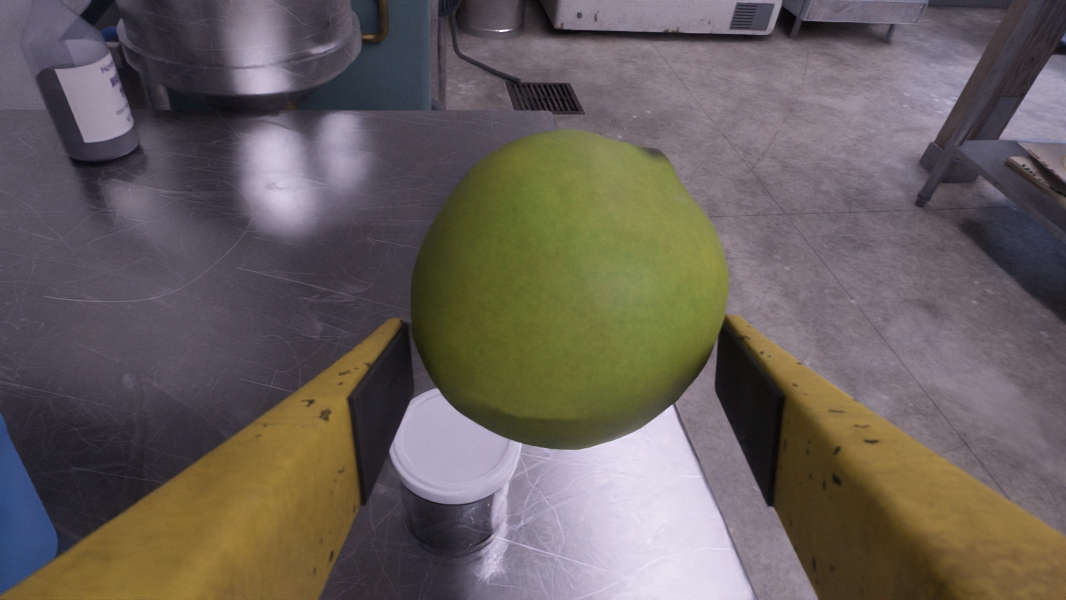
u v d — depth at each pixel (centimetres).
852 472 8.4
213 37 68.3
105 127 61.7
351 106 123.0
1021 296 208.6
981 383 177.7
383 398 12.8
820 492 9.2
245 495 8.0
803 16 348.5
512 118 78.3
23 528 32.0
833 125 288.7
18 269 51.8
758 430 11.8
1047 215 196.3
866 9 351.0
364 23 113.3
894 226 232.2
